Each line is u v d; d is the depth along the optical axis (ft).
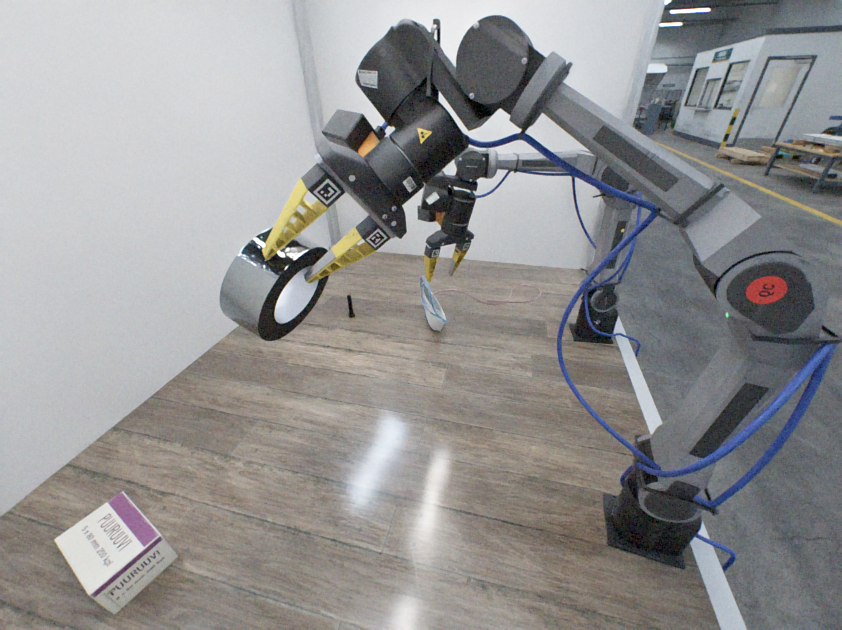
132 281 2.196
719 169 24.020
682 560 1.518
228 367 2.652
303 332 3.036
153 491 1.822
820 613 3.566
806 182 20.364
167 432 2.142
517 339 2.921
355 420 2.208
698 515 1.308
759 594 3.706
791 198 17.360
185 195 2.479
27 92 1.634
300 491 1.814
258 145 3.110
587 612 1.381
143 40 2.093
